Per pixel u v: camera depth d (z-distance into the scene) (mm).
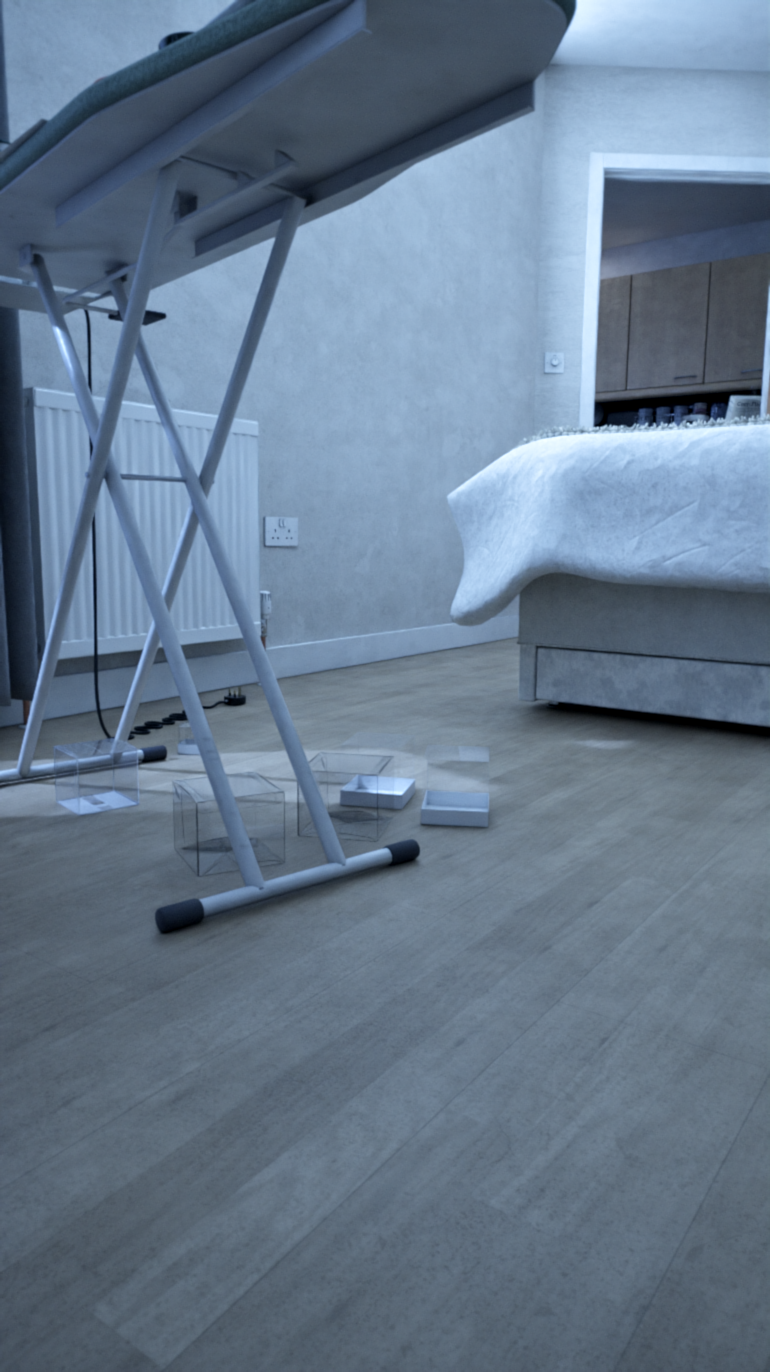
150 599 1213
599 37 3630
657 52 3738
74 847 1287
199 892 1129
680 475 1979
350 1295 531
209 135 949
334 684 2737
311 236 2775
